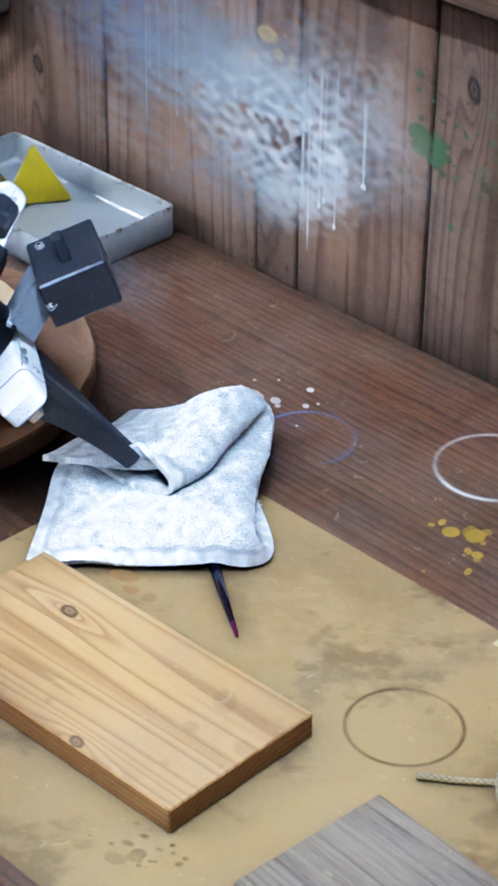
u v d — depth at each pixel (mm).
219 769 1273
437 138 1640
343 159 1723
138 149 1908
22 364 1397
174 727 1304
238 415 1541
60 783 1289
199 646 1370
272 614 1429
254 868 1230
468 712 1346
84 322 1671
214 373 1687
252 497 1514
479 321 1680
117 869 1229
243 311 1770
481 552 1490
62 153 1947
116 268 1830
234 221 1849
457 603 1441
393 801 1278
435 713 1345
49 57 1951
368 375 1686
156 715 1313
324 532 1508
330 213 1758
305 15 1694
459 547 1495
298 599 1443
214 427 1523
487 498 1545
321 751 1315
